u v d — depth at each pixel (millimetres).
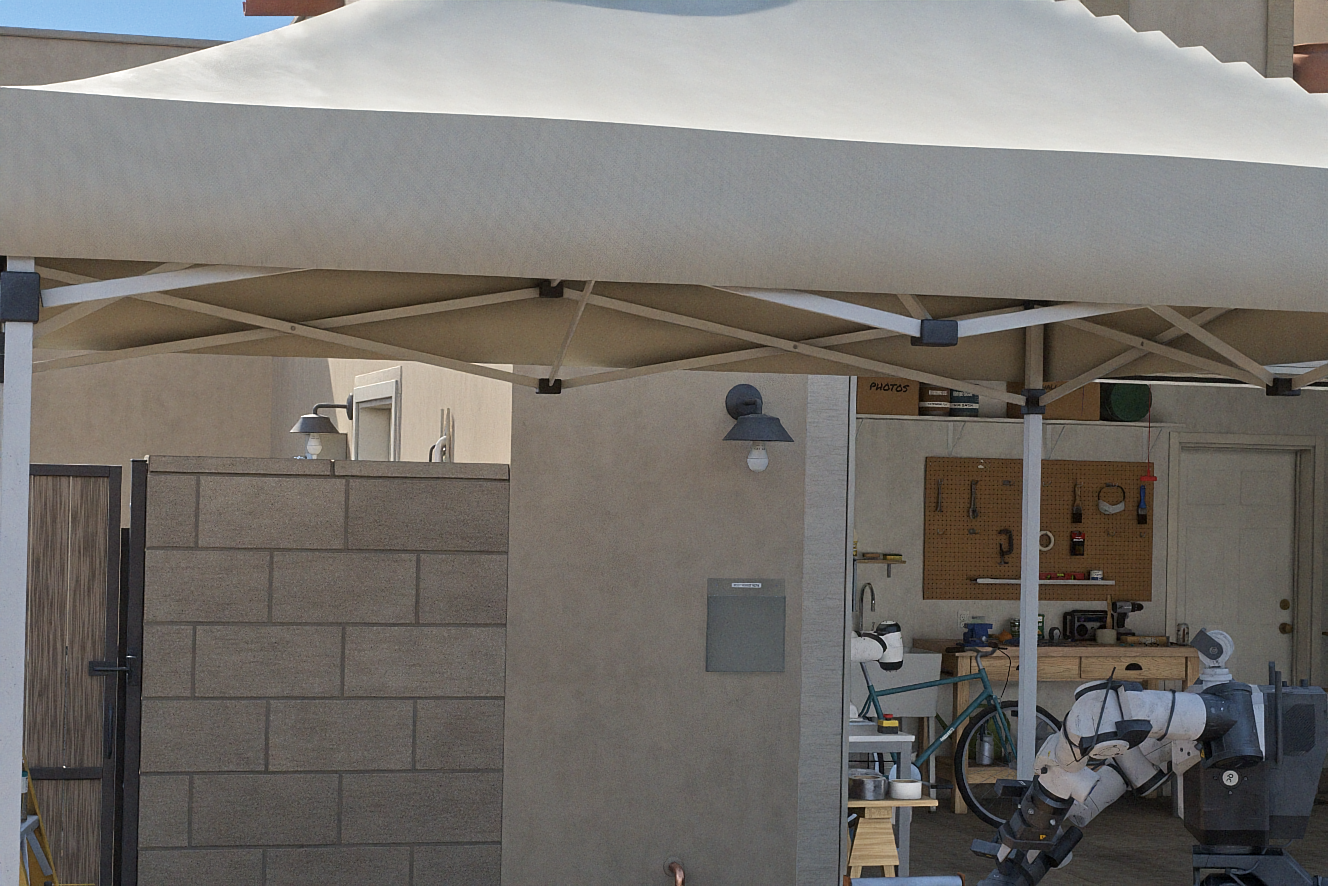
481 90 3339
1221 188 3367
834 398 7188
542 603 6964
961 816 13173
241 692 6744
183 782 6702
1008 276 3282
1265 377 4724
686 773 7070
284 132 3038
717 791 7094
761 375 7137
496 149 3106
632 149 3152
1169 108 3739
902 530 13842
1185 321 4681
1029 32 3974
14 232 2954
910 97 3659
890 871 7760
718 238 3176
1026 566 5853
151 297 5330
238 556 6744
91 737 6684
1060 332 5820
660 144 3162
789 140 3208
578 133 3135
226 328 5419
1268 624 14600
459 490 6905
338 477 6821
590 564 7001
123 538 6738
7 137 2952
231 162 3019
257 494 6759
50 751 6656
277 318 5449
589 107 3328
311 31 3428
